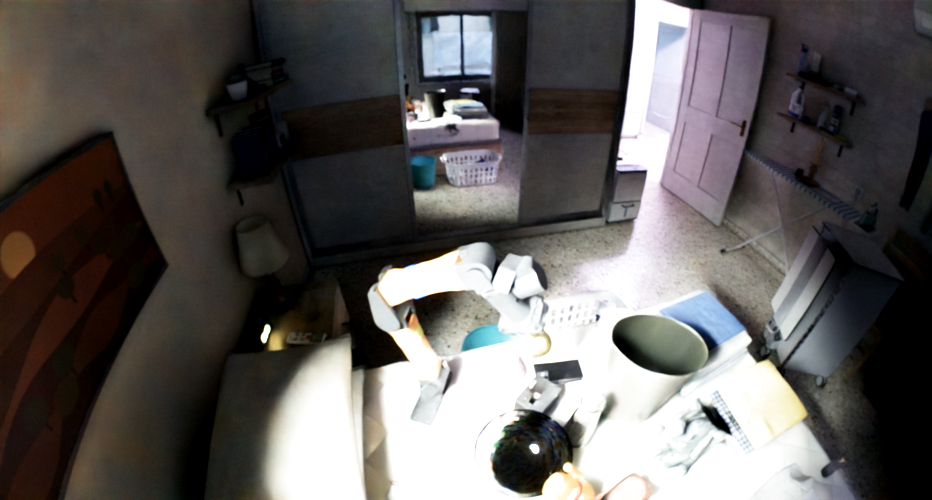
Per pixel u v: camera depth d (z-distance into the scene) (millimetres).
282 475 536
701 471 708
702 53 2541
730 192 2644
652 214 3045
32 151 289
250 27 1402
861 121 1293
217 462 532
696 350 763
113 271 516
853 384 1264
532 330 689
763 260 2410
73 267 392
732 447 724
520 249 2595
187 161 909
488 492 740
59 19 274
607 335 1160
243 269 1143
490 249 655
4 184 227
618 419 854
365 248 2473
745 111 2257
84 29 359
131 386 522
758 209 2456
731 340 951
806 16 1427
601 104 2260
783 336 1391
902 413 839
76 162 402
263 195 1635
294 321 1274
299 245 2220
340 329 1373
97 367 413
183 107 866
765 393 768
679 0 2343
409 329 776
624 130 4996
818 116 1653
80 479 280
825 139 1645
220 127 1144
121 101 552
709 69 2525
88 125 444
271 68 1354
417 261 2489
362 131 2012
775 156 2165
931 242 876
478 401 969
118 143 559
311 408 675
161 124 747
